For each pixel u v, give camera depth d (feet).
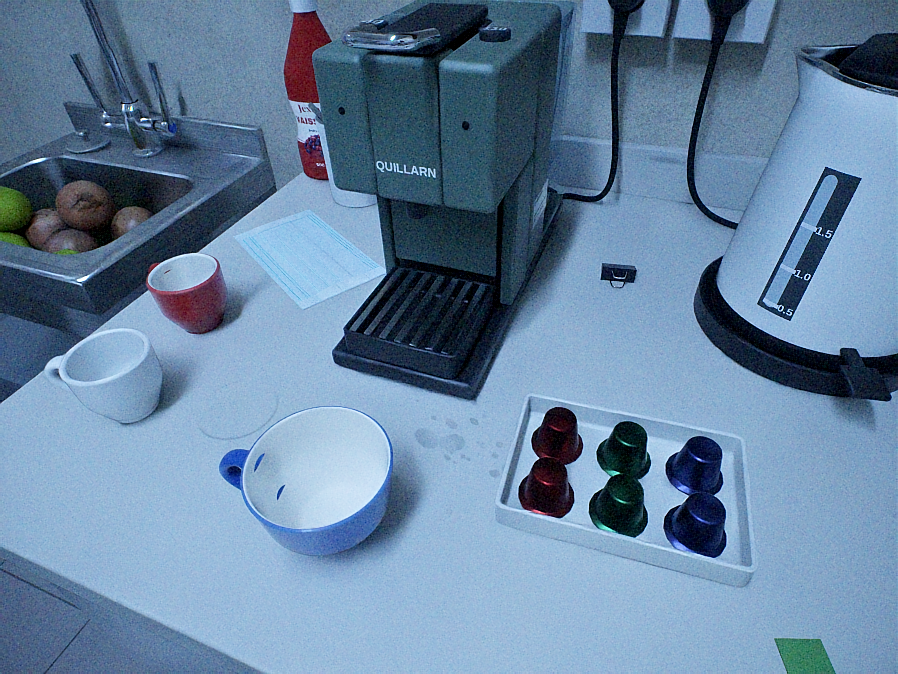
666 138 2.108
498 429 1.366
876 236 1.197
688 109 2.018
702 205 2.003
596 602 1.049
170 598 1.081
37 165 2.941
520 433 1.307
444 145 1.160
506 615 1.036
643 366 1.512
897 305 1.271
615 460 1.226
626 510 1.095
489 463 1.292
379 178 1.271
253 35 2.475
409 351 1.392
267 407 1.445
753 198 1.459
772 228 1.356
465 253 1.550
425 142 1.170
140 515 1.220
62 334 4.008
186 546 1.161
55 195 3.041
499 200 1.238
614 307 1.706
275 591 1.084
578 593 1.062
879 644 0.979
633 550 1.080
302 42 2.081
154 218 2.412
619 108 2.102
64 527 1.204
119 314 1.762
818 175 1.227
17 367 3.761
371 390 1.479
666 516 1.155
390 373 1.465
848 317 1.307
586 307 1.711
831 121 1.181
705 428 1.257
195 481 1.281
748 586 1.062
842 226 1.222
